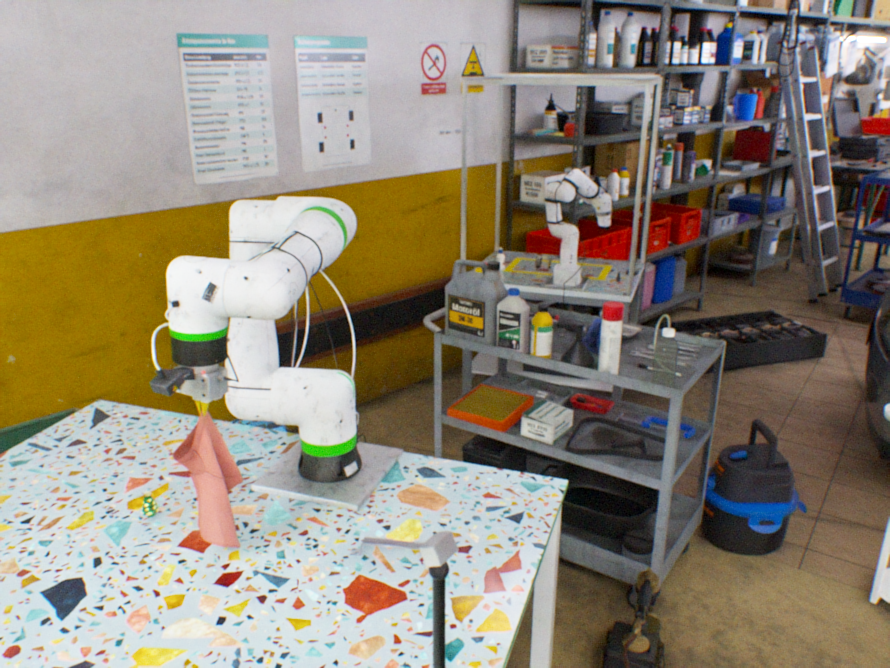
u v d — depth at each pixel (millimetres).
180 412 3428
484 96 4288
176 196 3161
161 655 1300
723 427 3940
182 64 3039
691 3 4600
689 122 5047
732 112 5689
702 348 2670
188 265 1341
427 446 3749
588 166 4840
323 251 1553
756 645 2489
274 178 3468
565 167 4980
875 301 5342
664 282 5405
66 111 2785
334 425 1759
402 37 3779
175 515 1695
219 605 1418
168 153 3092
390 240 4060
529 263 4147
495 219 4618
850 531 3082
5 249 2757
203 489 1500
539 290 3724
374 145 3825
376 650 1312
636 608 2246
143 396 3281
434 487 1805
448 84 4074
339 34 3519
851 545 2994
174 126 3081
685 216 5273
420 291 4247
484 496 1768
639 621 2191
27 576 1497
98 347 3088
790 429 3919
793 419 4027
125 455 1948
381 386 4288
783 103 5984
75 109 2805
